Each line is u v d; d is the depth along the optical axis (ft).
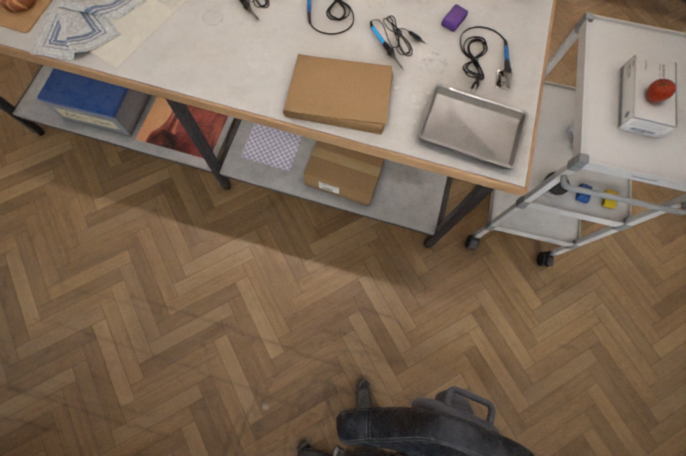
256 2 3.960
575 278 6.043
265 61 3.738
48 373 5.458
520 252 6.153
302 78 3.569
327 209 6.305
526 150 3.501
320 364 5.574
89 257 5.978
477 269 6.053
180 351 5.586
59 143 6.566
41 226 6.113
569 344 5.734
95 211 6.209
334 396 5.447
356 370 5.559
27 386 5.401
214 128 5.938
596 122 3.608
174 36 3.806
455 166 3.436
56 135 6.611
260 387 5.462
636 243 6.241
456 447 2.383
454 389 2.896
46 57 3.698
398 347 5.669
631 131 3.574
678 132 3.594
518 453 2.360
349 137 3.502
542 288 5.983
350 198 5.555
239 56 3.749
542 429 5.376
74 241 6.050
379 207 5.601
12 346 5.558
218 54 3.751
